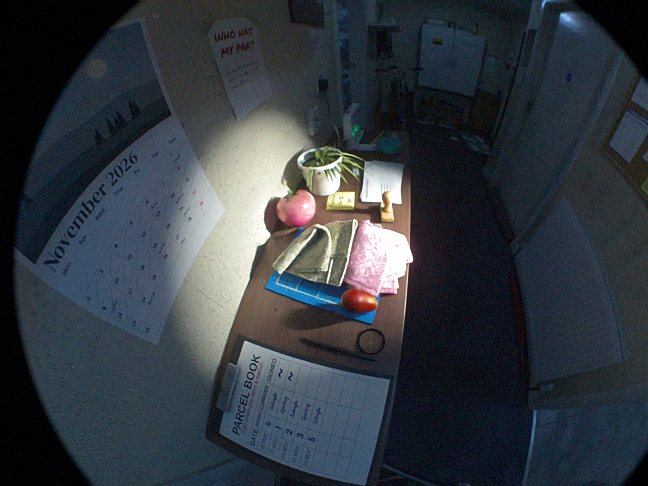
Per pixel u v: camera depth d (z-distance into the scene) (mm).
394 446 814
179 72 128
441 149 2274
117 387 112
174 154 186
